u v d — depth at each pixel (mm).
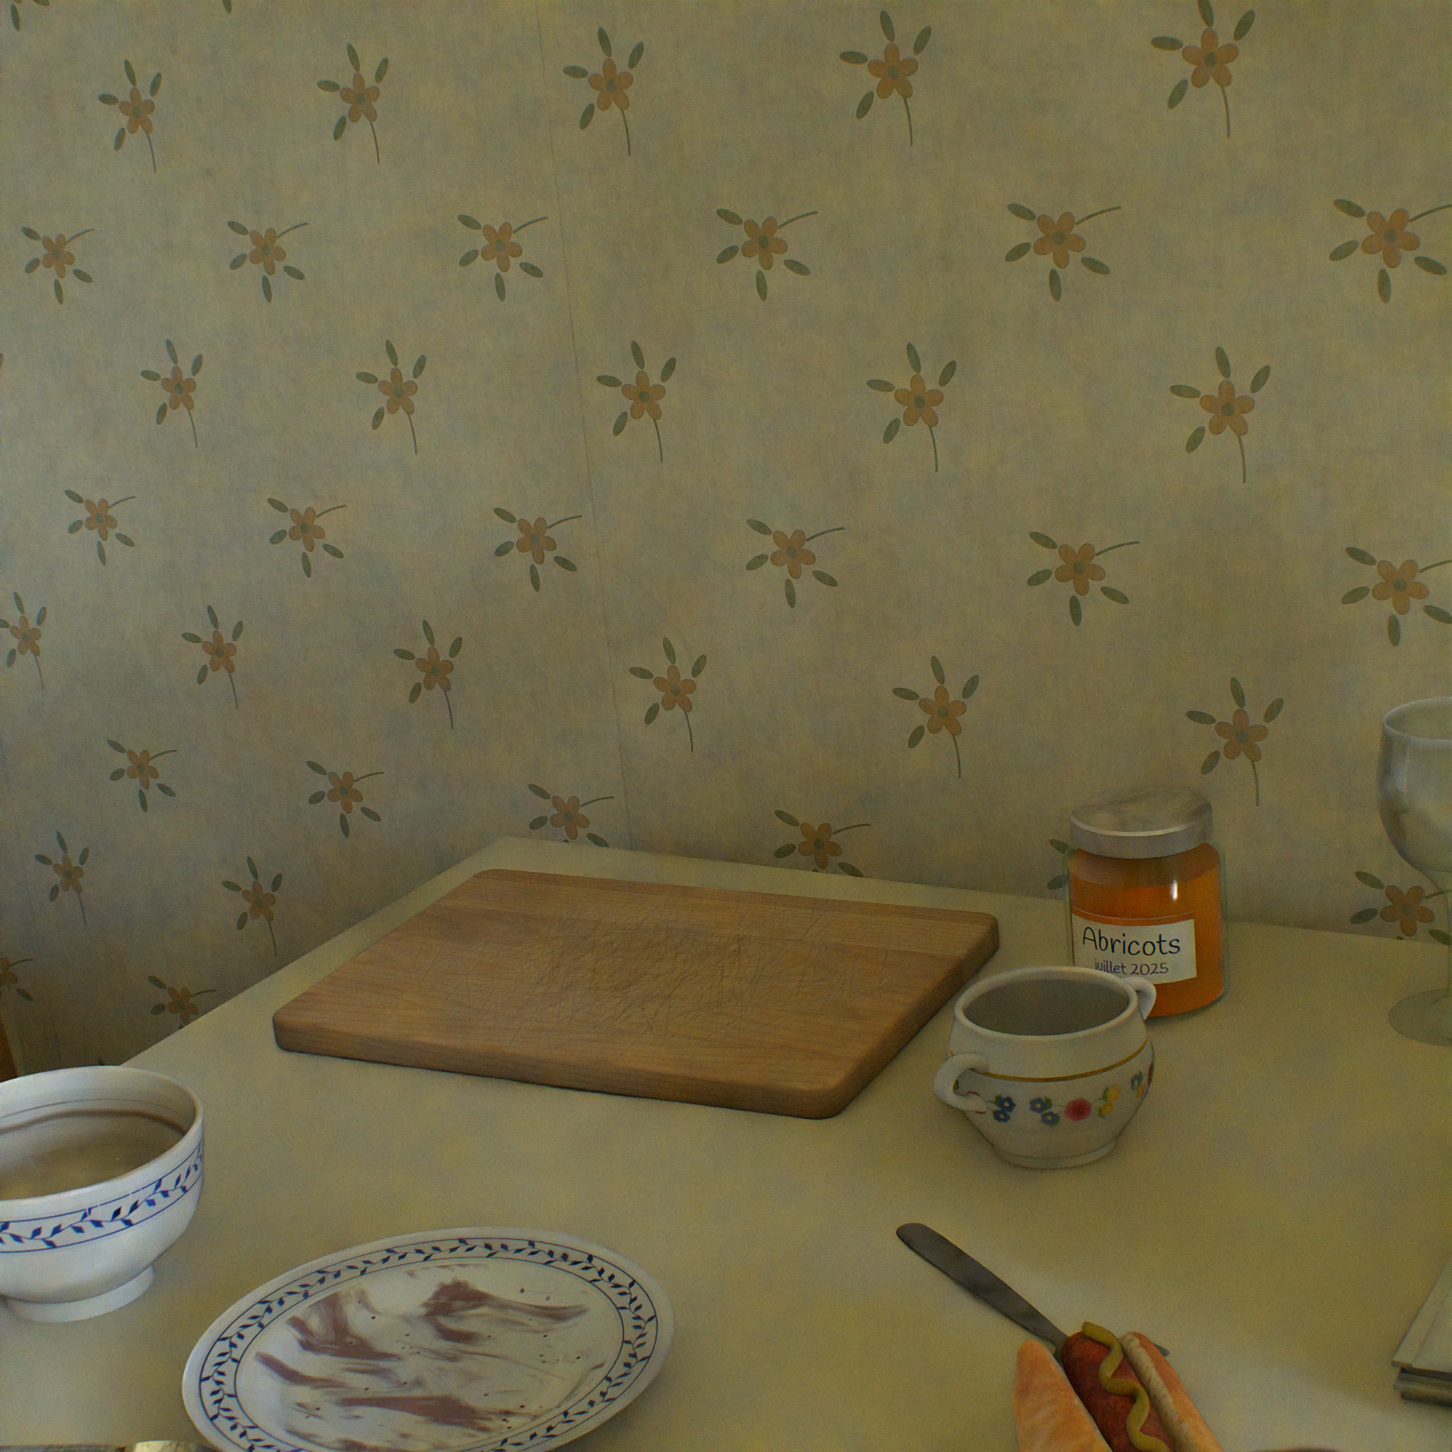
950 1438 1032
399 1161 1298
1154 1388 977
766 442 1575
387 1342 1126
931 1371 1078
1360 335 1380
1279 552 1439
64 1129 1249
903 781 1601
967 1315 1116
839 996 1387
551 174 1591
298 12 1644
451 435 1686
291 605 1795
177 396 1788
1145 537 1475
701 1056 1334
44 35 1750
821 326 1533
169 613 1853
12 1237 1131
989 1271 1143
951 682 1564
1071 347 1462
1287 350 1402
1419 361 1369
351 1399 1086
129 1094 1243
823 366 1541
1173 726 1502
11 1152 1241
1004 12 1420
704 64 1518
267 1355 1109
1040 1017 1282
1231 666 1473
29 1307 1181
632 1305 1115
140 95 1725
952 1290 1136
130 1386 1123
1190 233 1408
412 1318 1143
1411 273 1357
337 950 1559
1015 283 1466
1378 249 1361
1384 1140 1223
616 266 1588
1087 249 1439
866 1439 1037
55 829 1977
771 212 1526
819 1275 1159
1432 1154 1206
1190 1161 1223
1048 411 1480
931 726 1580
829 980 1407
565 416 1639
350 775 1816
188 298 1758
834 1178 1240
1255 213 1387
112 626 1884
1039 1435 967
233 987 1935
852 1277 1154
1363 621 1427
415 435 1700
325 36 1640
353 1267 1166
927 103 1458
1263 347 1408
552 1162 1282
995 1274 1145
